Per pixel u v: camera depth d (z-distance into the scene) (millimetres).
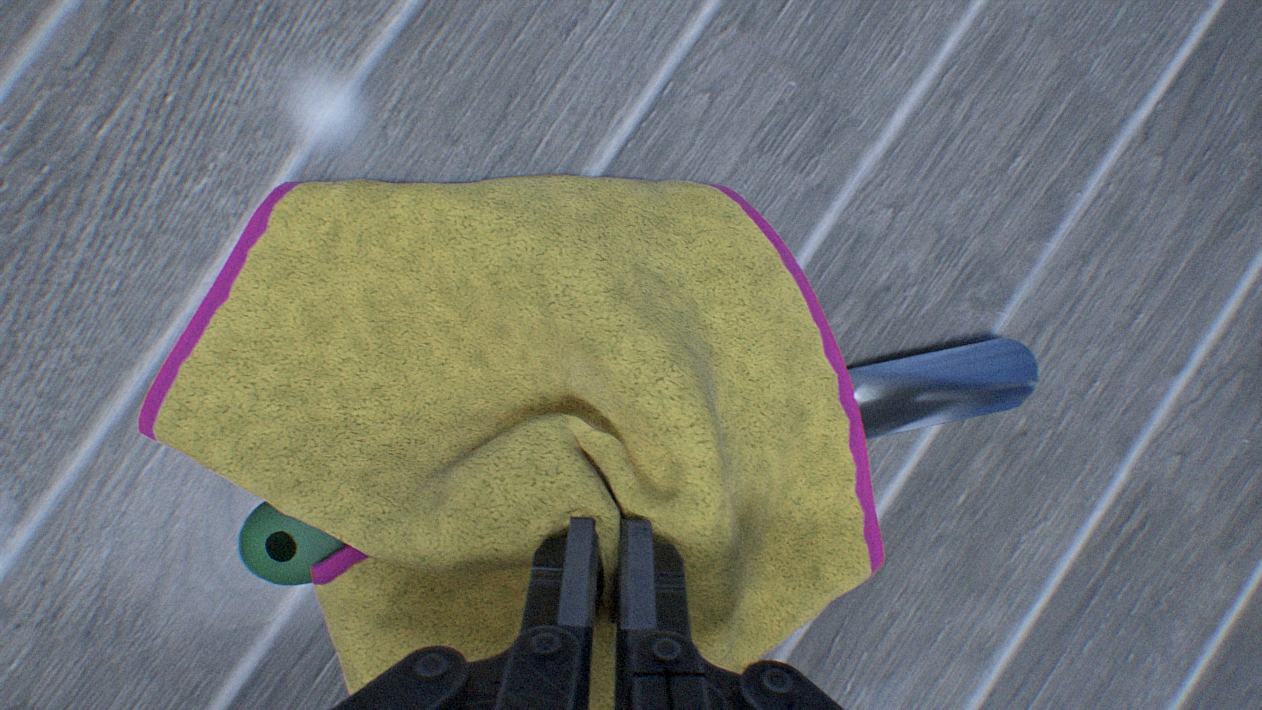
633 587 148
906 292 234
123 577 202
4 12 190
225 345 198
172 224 199
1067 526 248
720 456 179
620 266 189
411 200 191
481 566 172
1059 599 249
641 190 205
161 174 198
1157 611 255
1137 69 243
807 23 224
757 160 224
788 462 221
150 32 196
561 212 192
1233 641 261
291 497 187
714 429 180
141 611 203
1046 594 248
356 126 205
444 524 171
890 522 238
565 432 174
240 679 209
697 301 203
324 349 202
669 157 220
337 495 185
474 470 172
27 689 200
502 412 201
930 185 233
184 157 199
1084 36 239
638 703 121
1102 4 239
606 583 160
